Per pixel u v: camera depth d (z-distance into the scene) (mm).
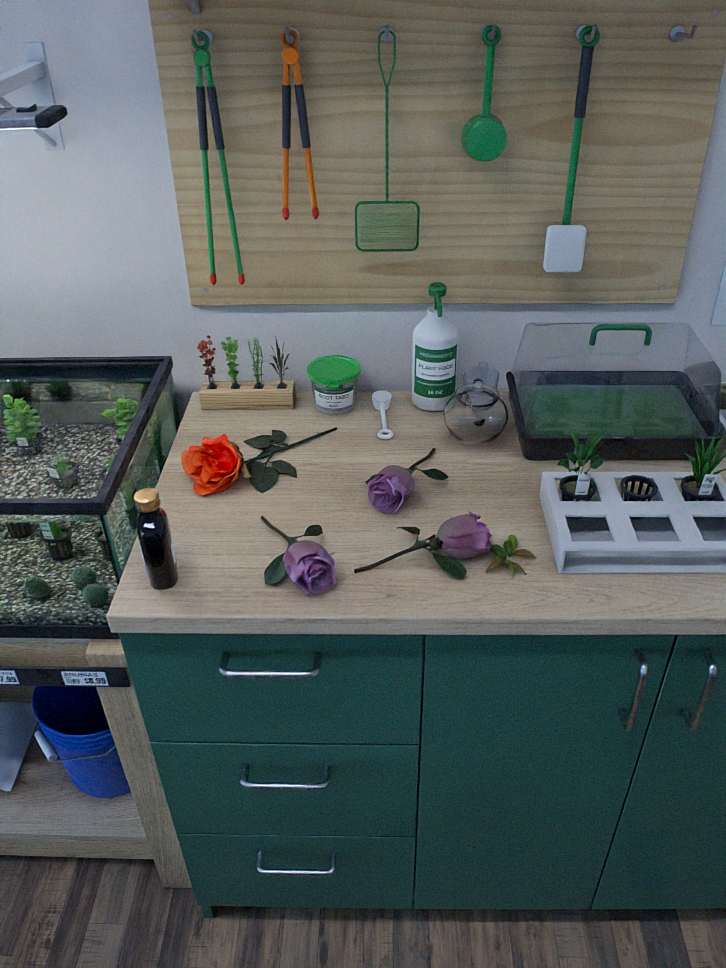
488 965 1541
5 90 1100
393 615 1056
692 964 1531
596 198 1321
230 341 1423
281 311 1468
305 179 1313
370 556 1151
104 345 1515
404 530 1196
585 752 1241
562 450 1319
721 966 1526
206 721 1215
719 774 1271
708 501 1165
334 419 1452
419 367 1425
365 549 1163
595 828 1366
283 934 1596
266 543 1177
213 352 1434
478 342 1496
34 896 1661
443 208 1336
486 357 1514
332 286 1421
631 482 1214
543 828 1368
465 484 1287
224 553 1161
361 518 1221
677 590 1084
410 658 1123
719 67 1199
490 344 1498
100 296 1457
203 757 1268
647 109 1238
